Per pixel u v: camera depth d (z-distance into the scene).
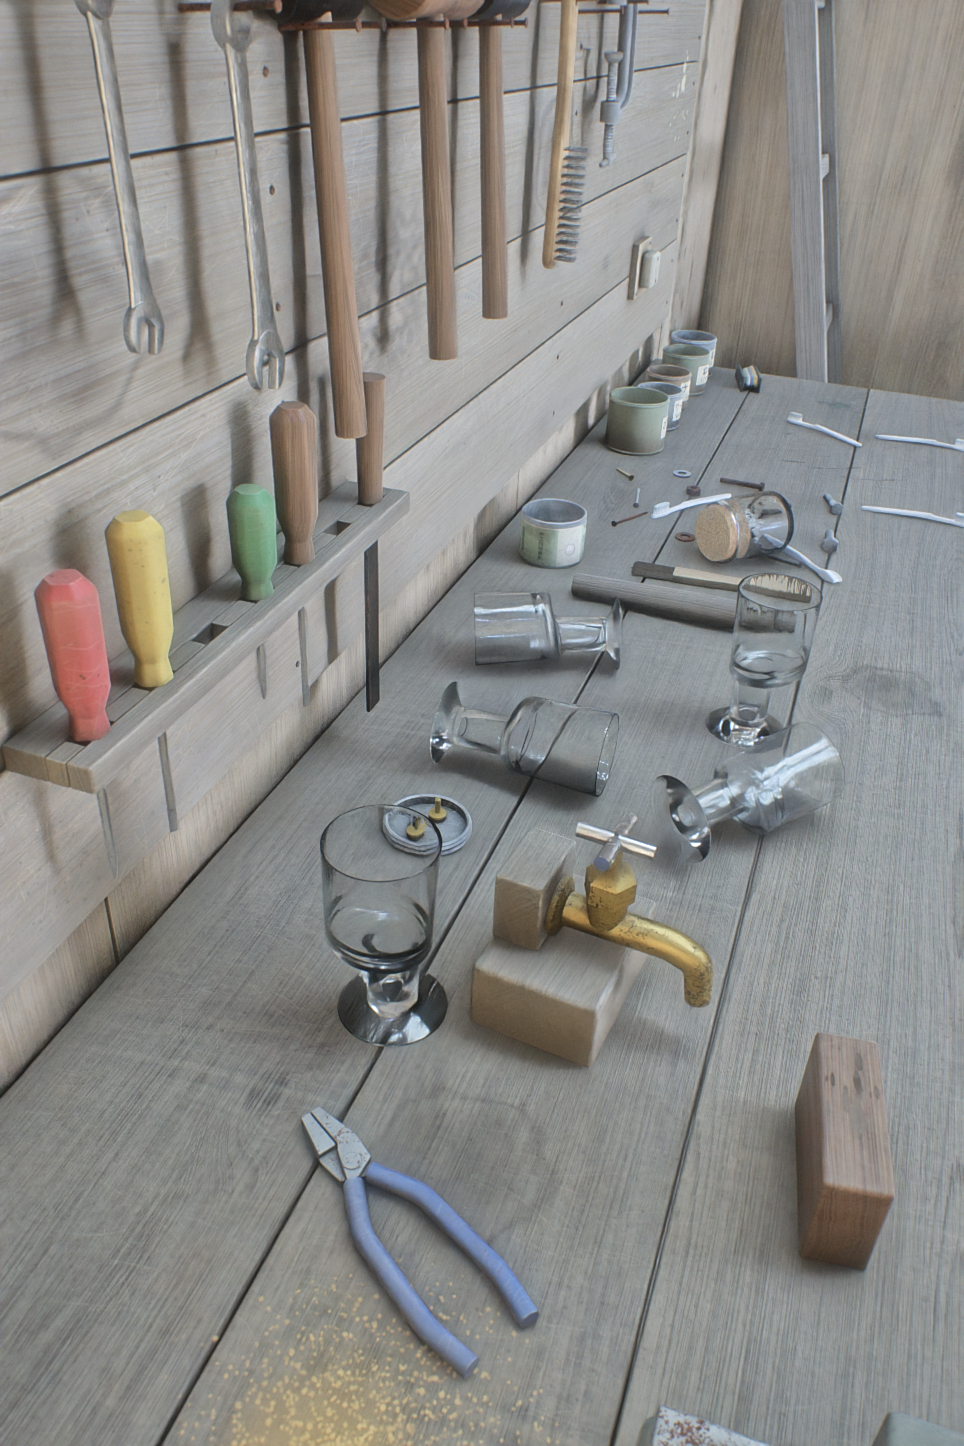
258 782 0.966
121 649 0.699
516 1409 0.563
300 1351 0.582
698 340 2.138
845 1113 0.638
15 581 0.594
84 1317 0.591
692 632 1.264
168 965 0.805
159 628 0.645
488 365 1.237
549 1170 0.679
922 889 0.911
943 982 0.824
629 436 1.724
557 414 1.554
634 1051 0.758
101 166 0.586
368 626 0.974
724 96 2.338
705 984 0.733
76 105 0.559
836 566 1.430
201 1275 0.614
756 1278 0.626
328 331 0.815
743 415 1.937
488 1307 0.604
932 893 0.907
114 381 0.635
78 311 0.594
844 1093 0.649
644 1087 0.734
